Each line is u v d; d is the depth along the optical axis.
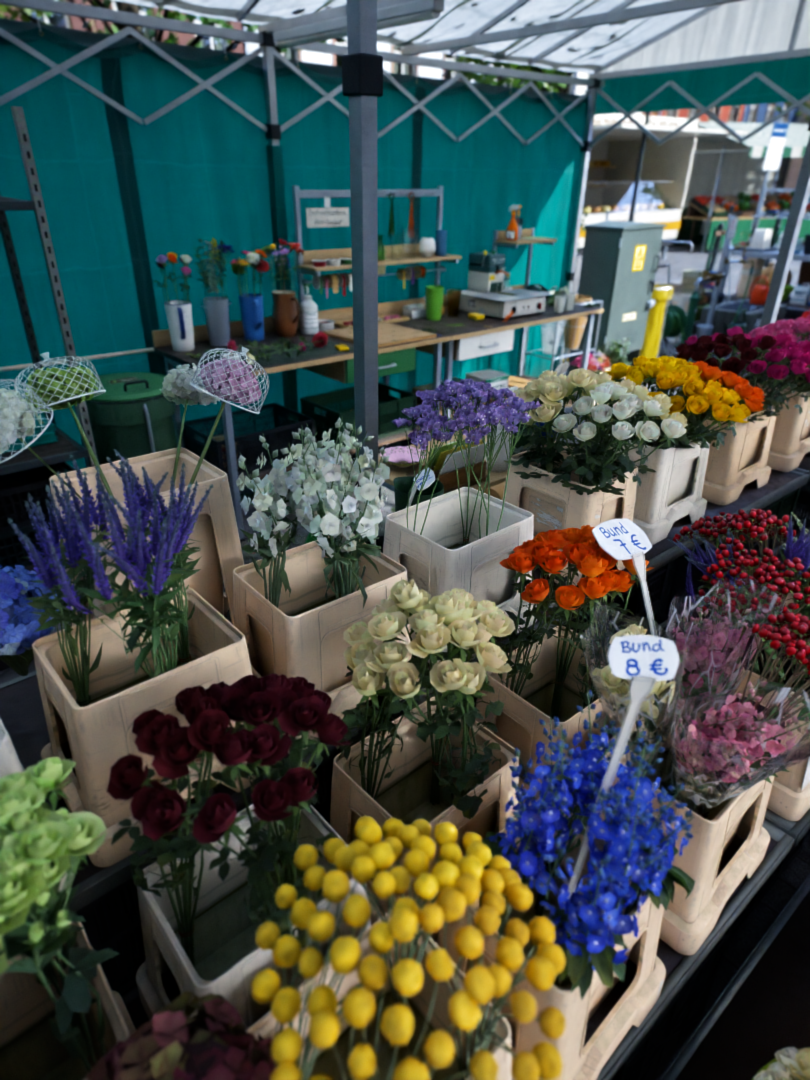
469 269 4.809
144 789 0.783
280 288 4.240
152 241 3.758
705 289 9.323
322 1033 0.584
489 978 0.603
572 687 1.508
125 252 3.709
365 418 1.796
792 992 1.295
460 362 5.603
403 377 5.271
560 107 5.316
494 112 4.839
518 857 0.842
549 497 1.692
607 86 5.474
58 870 0.718
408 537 1.388
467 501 1.510
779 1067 0.988
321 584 1.369
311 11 3.730
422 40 4.322
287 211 4.198
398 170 4.577
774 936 1.384
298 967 0.647
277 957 0.661
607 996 1.085
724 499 2.117
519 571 1.202
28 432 1.078
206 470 1.309
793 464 2.373
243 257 4.075
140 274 3.789
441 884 0.680
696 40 4.927
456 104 4.681
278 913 0.831
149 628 0.933
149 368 3.998
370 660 0.999
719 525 1.482
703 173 19.097
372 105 1.502
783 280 3.066
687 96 4.915
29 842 0.700
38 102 3.238
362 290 1.654
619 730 0.922
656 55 5.147
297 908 0.688
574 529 1.275
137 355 3.925
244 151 3.895
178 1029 0.689
